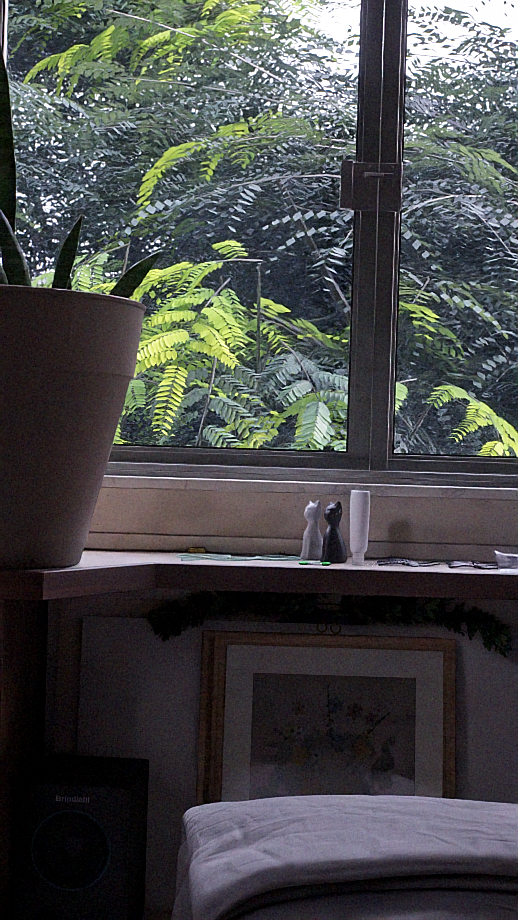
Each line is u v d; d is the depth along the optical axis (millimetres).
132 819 2460
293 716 2686
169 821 2704
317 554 2684
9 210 2450
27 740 2584
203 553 2720
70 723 2751
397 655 2709
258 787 2659
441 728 2682
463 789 2715
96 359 2258
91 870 2417
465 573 2498
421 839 1285
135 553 2714
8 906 2435
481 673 2743
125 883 2406
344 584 2497
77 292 2209
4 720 2338
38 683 2693
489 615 2708
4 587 2246
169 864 2694
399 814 1381
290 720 2684
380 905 1234
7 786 2387
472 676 2742
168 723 2727
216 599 2726
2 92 2441
